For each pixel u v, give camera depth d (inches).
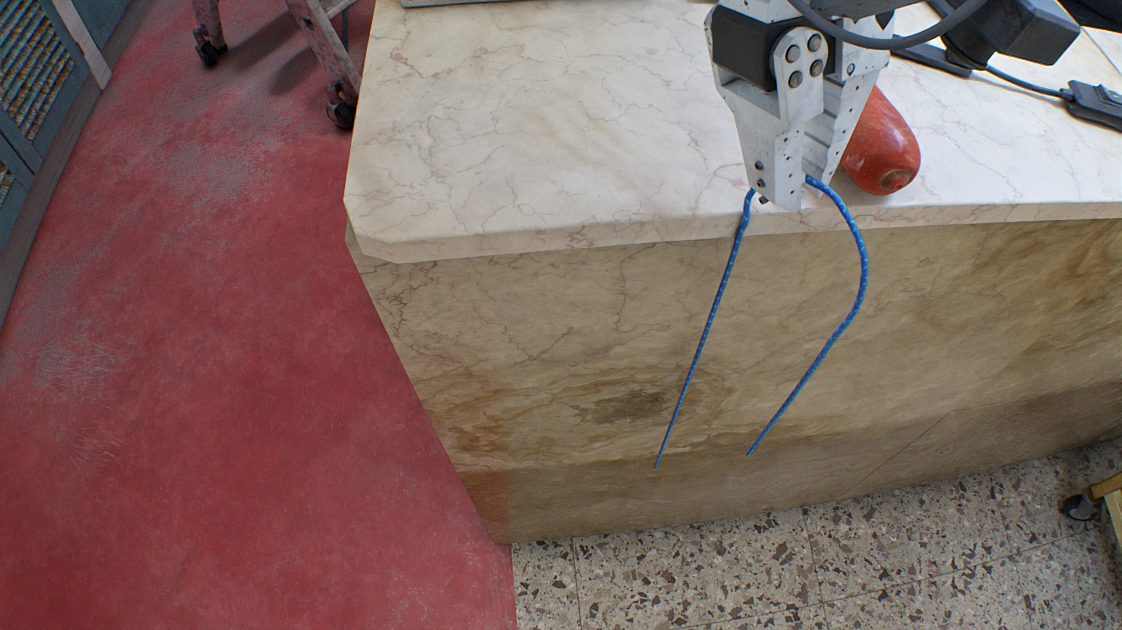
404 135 13.05
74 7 58.10
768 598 38.38
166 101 63.80
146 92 64.93
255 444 43.70
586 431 23.19
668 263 14.50
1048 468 42.03
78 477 41.76
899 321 18.32
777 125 8.67
